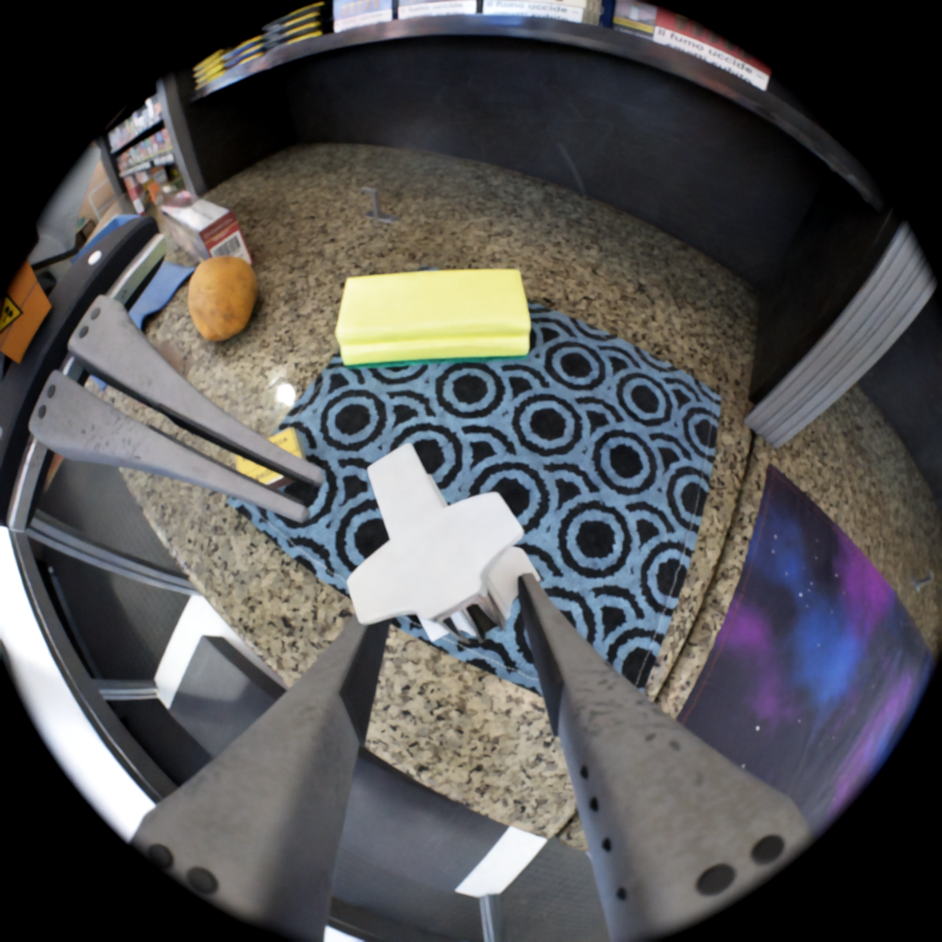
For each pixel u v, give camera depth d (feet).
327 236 1.304
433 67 1.126
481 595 0.261
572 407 0.980
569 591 0.798
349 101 1.493
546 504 0.875
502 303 0.942
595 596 0.794
